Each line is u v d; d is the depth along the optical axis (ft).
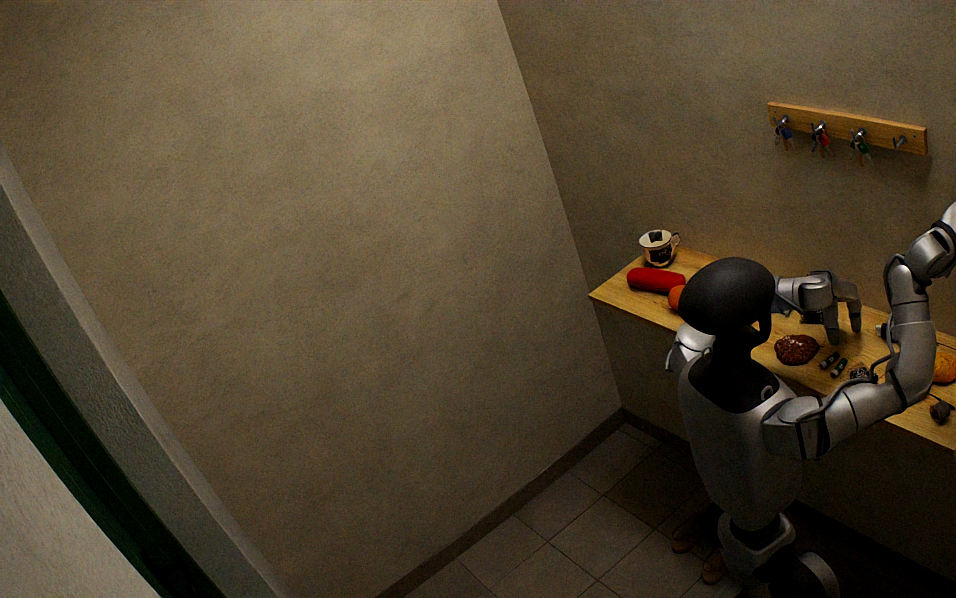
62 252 5.067
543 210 7.490
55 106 4.755
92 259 5.218
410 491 7.508
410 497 7.529
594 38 5.814
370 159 6.318
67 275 4.675
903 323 3.230
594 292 6.238
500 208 7.196
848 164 4.445
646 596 6.872
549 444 8.429
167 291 5.629
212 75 5.373
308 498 6.856
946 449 3.703
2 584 0.834
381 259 6.637
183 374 5.874
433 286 7.013
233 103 5.531
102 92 4.931
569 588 7.267
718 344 3.616
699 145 5.537
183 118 5.341
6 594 0.825
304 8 5.621
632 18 5.338
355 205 6.358
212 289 5.840
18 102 4.583
